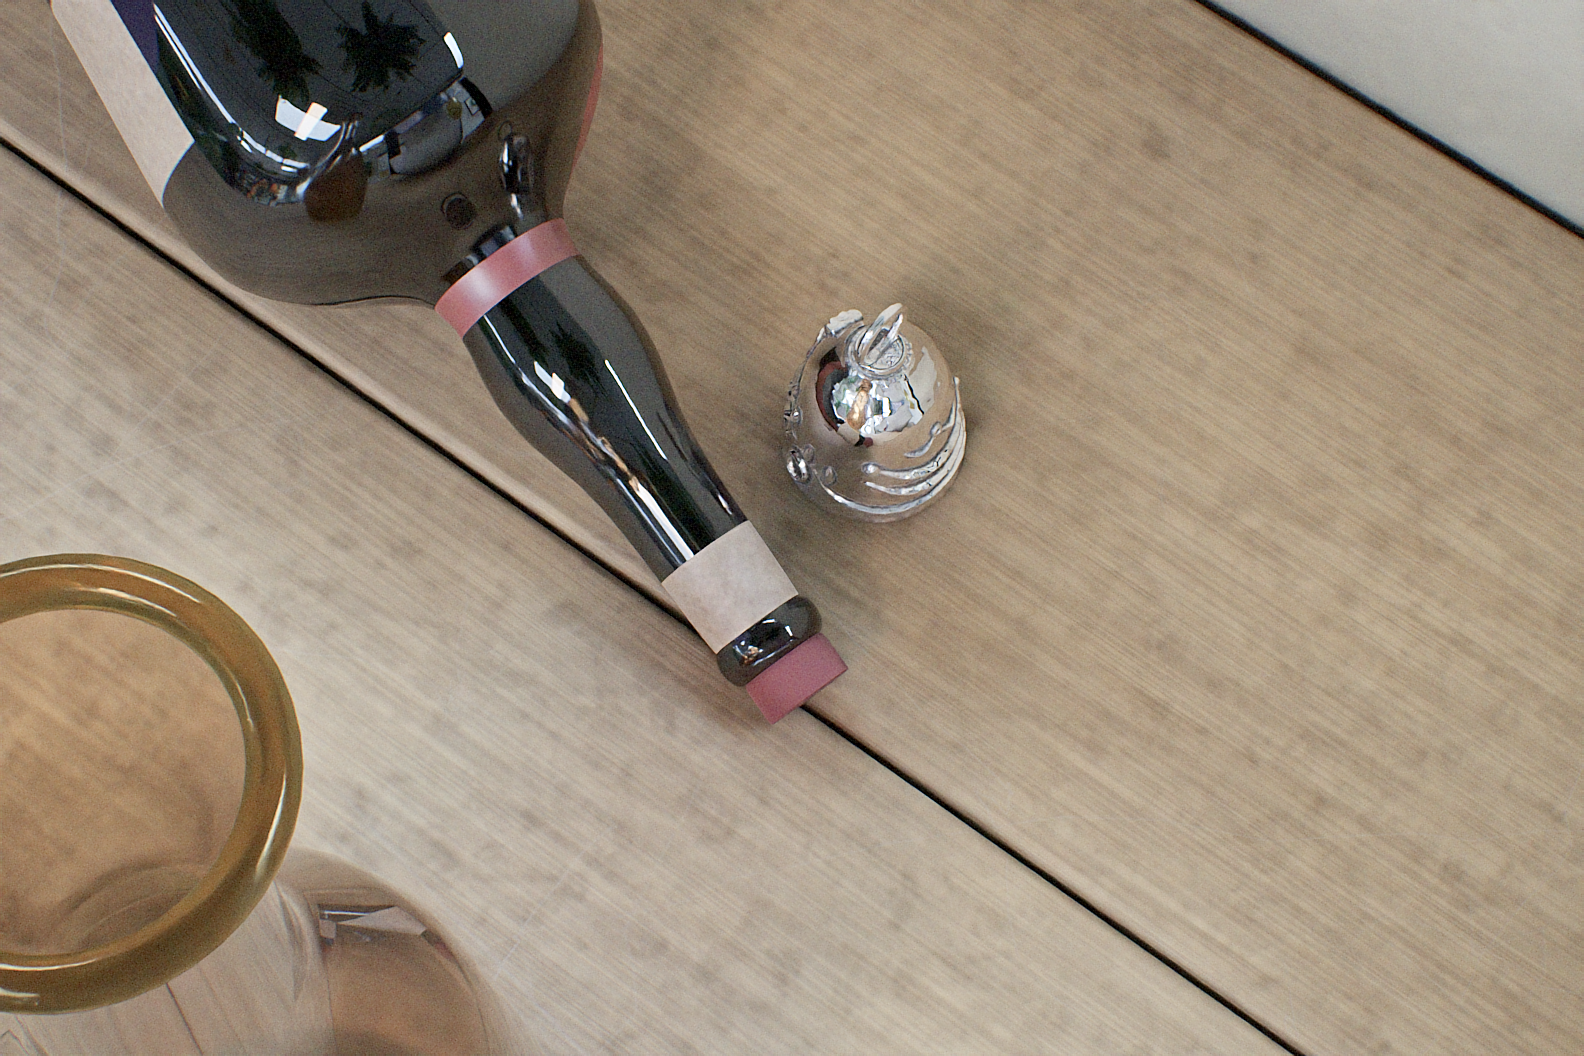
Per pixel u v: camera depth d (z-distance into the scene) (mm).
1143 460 471
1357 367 477
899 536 466
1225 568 464
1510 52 469
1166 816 449
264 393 474
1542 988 440
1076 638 459
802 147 491
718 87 495
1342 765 452
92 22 442
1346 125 493
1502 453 471
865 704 455
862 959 441
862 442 451
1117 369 476
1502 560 465
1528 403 475
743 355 477
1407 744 453
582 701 455
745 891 445
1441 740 454
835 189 488
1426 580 463
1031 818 449
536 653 458
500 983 439
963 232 485
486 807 449
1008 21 500
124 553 464
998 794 450
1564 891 445
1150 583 463
